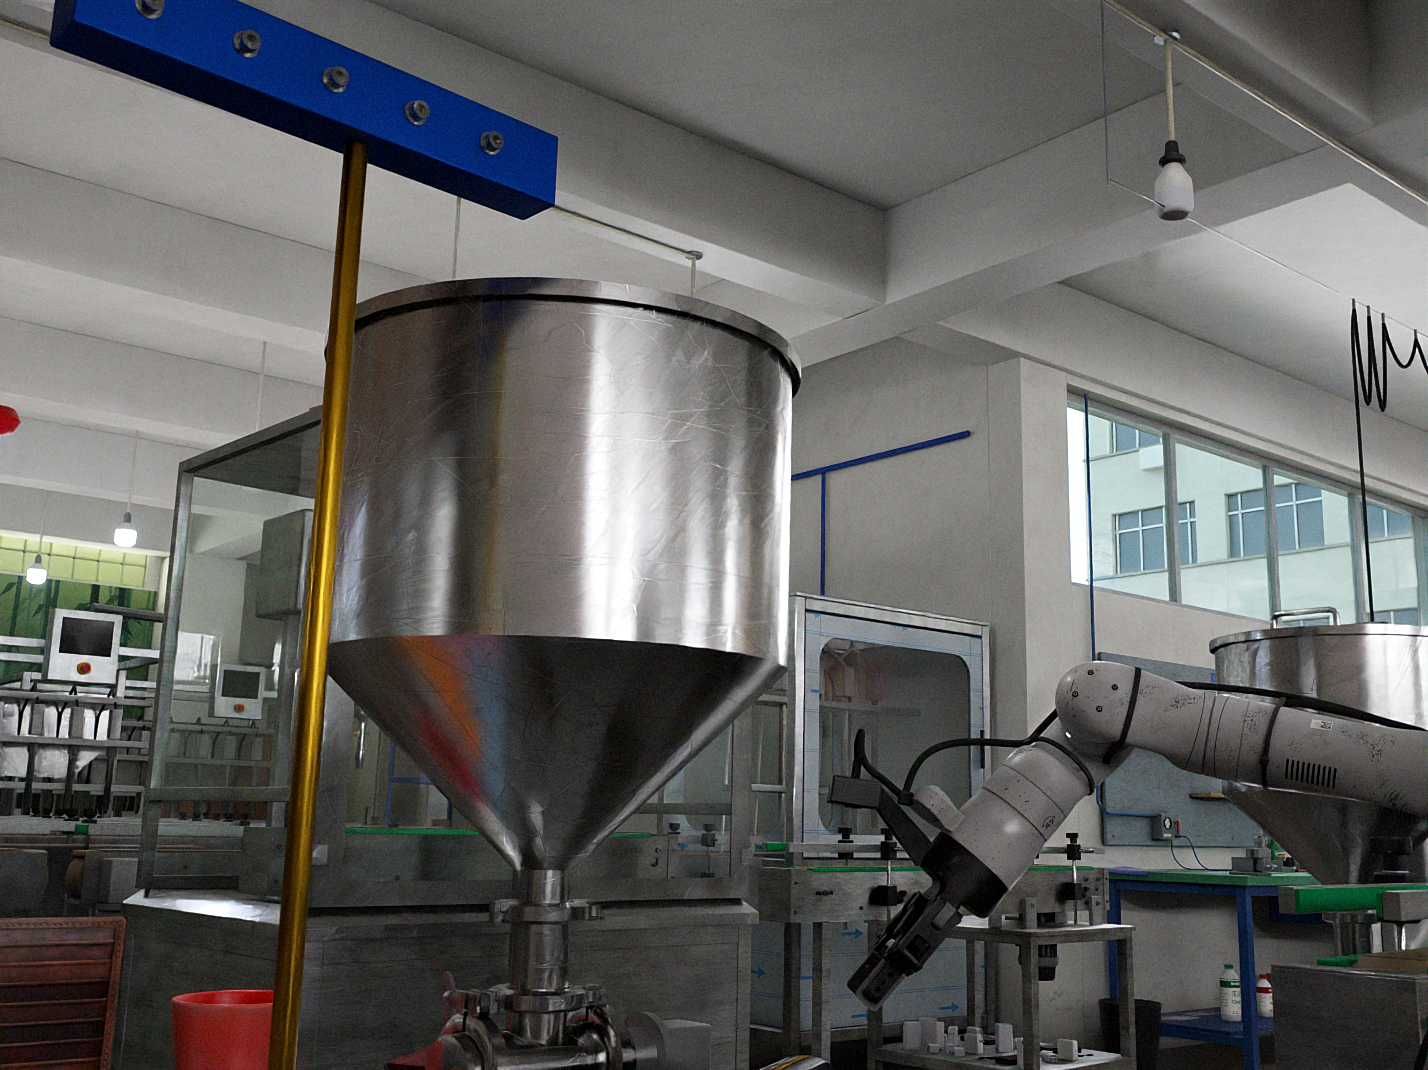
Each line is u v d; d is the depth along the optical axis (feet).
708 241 18.033
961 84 16.814
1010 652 21.361
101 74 17.050
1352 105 14.442
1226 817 23.616
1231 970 20.847
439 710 3.635
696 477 3.667
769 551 3.878
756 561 3.805
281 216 20.970
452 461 3.561
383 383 3.715
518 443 3.540
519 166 3.333
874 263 19.986
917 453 23.466
